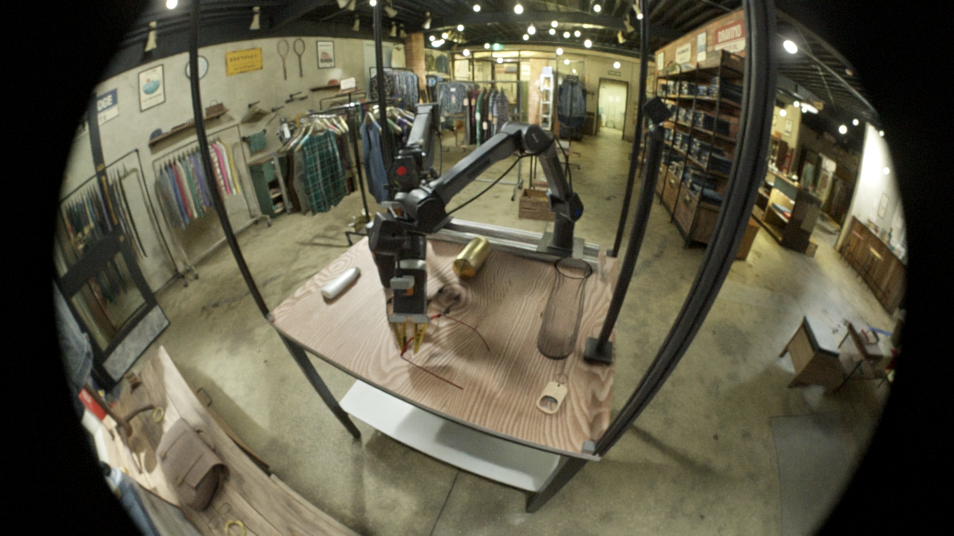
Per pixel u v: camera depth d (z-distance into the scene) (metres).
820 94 1.755
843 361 0.820
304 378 1.324
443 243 0.963
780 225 2.864
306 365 0.776
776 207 2.628
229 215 2.766
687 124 2.380
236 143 2.574
